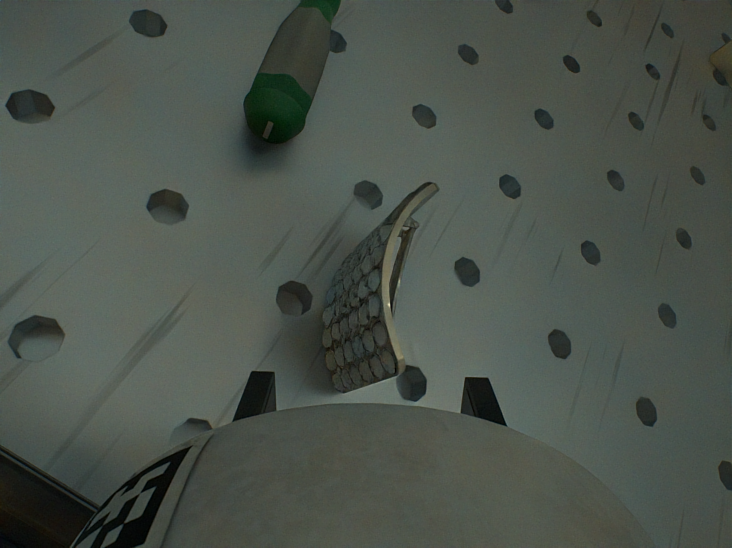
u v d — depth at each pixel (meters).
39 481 0.109
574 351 0.210
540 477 0.053
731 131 0.330
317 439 0.054
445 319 0.190
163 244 0.157
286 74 0.168
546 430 0.191
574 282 0.224
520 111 0.250
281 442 0.054
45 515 0.107
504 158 0.233
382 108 0.213
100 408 0.136
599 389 0.209
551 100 0.263
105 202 0.154
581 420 0.200
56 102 0.159
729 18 0.390
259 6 0.205
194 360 0.149
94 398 0.136
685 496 0.208
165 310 0.151
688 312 0.249
